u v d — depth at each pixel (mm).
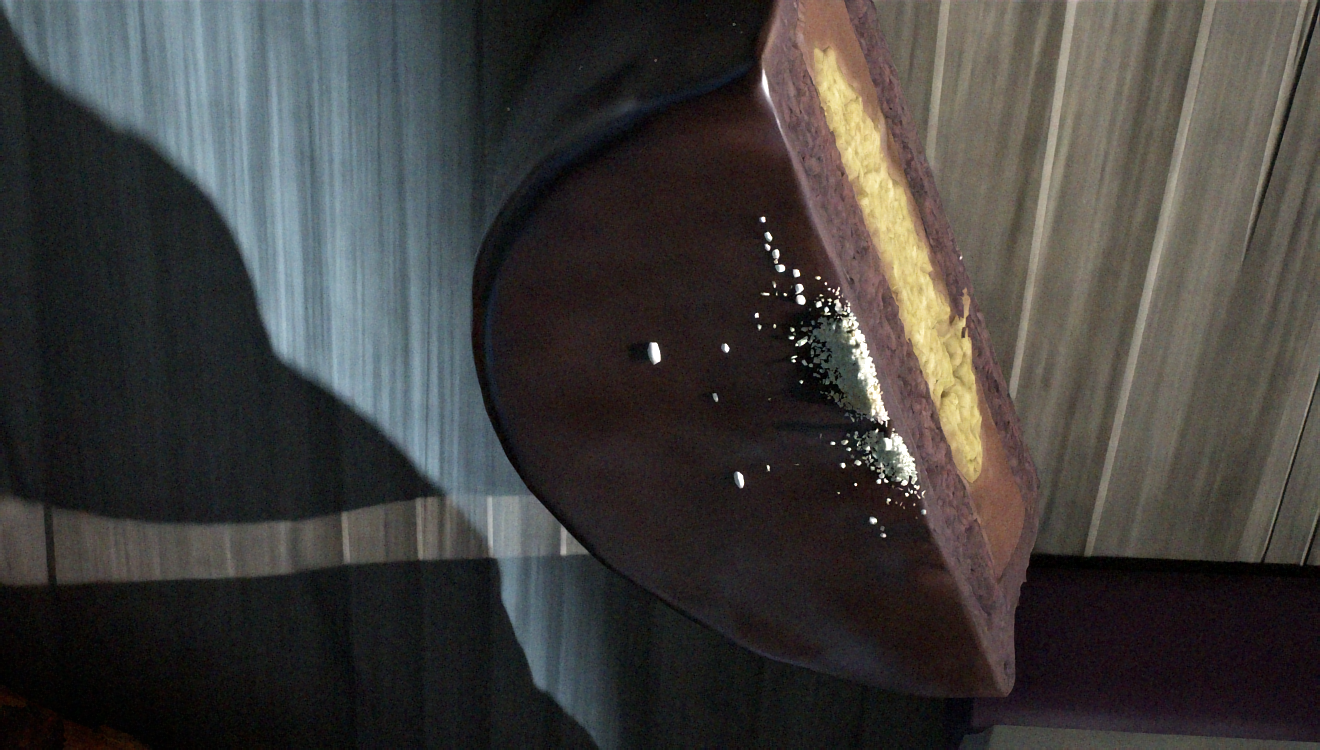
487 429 301
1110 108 256
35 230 295
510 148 253
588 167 239
